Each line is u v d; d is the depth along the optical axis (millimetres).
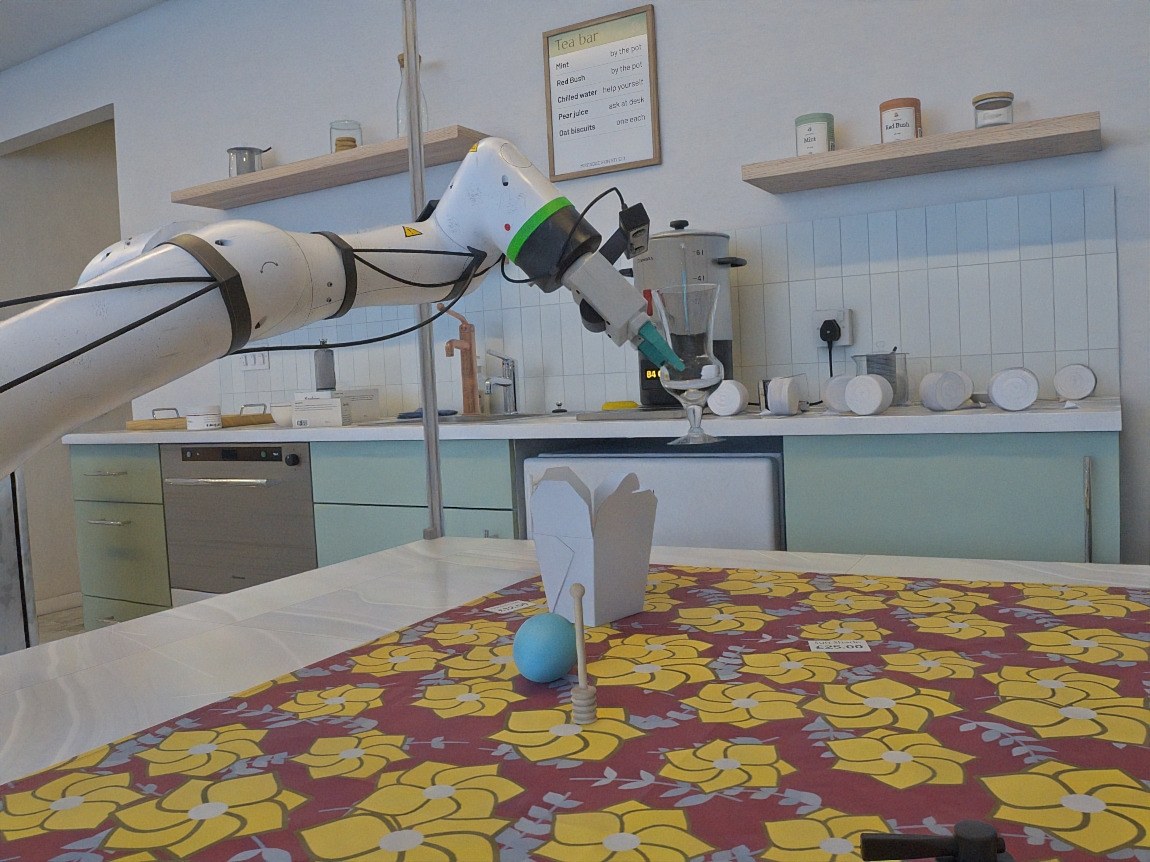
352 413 2646
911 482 1609
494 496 2056
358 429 2217
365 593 1257
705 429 1774
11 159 4300
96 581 2842
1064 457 1484
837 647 898
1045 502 1503
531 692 820
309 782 649
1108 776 588
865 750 656
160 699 845
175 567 2640
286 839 565
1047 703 723
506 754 684
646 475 1870
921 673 813
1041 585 1100
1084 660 819
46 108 3807
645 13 2416
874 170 2054
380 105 2900
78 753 719
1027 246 2011
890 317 2170
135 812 609
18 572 1986
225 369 3335
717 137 2358
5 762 704
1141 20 1873
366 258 1107
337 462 2287
